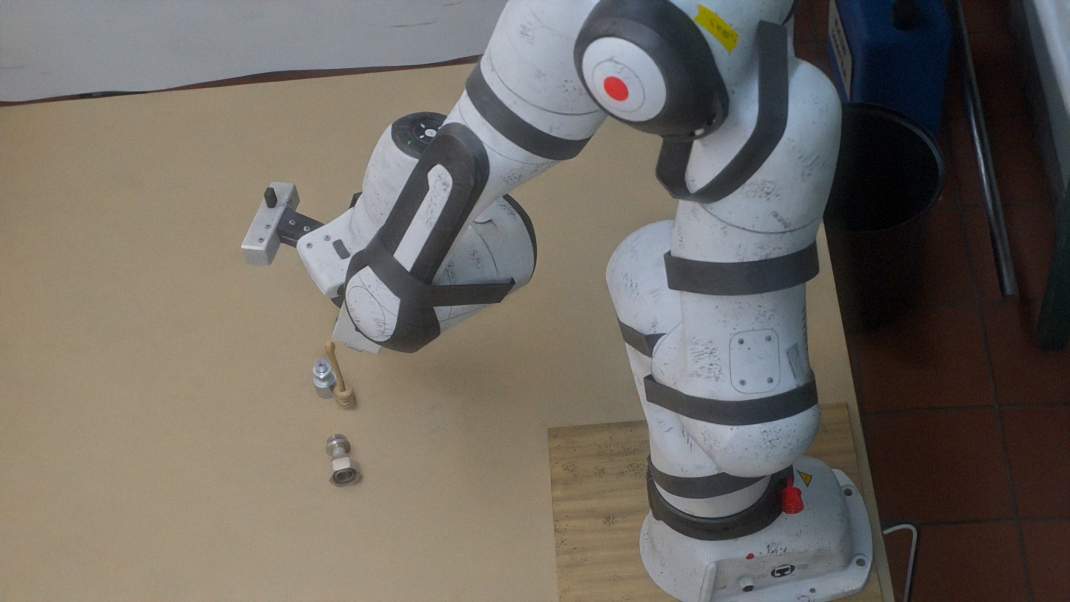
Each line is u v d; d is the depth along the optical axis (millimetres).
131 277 2155
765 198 1414
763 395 1518
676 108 1340
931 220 3135
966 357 2964
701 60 1330
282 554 1920
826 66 3363
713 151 1415
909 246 2843
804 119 1381
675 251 1509
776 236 1443
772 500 1757
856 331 2995
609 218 2158
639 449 1954
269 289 2130
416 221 1571
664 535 1803
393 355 2062
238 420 2025
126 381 2066
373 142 2255
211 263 2159
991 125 3251
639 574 1866
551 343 2057
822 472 1838
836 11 3186
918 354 2974
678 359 1558
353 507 1948
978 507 2800
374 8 2254
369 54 2315
